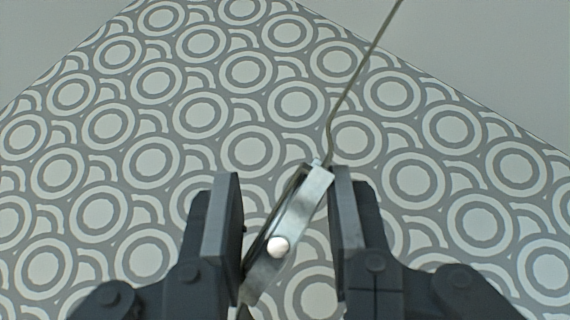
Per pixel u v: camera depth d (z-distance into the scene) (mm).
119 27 580
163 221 447
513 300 385
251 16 569
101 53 561
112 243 440
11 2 467
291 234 125
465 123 473
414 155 460
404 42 494
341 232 116
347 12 522
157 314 104
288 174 461
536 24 365
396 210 434
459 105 484
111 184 471
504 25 389
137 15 587
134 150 489
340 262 115
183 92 520
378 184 448
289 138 481
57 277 428
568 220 415
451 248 412
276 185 456
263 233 135
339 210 122
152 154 485
